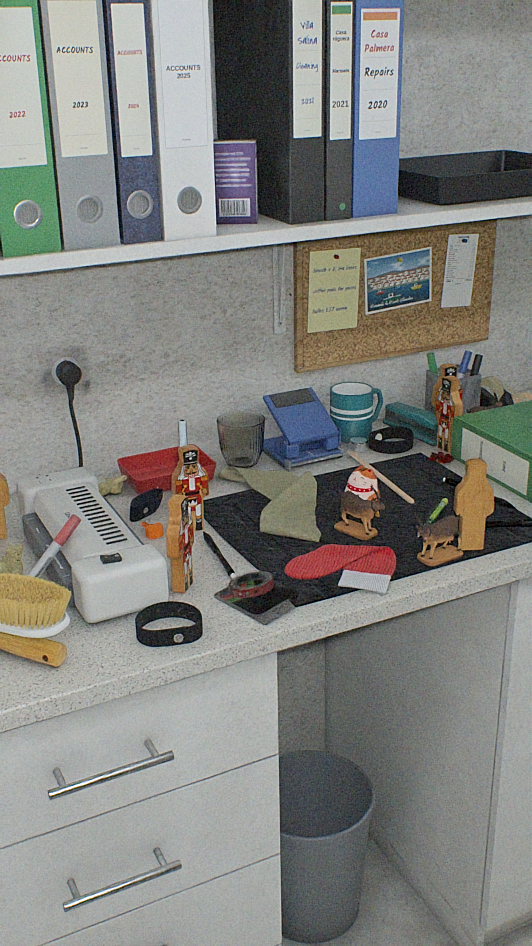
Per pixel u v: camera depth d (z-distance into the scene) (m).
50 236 1.283
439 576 1.427
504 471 1.688
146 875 1.320
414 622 1.795
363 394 1.856
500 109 1.879
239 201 1.440
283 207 1.450
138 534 1.566
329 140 1.418
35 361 1.655
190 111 1.301
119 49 1.238
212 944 1.483
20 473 1.713
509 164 1.850
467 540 1.482
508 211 1.572
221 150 1.413
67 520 1.440
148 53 1.255
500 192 1.598
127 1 1.223
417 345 1.966
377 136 1.450
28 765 1.226
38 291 1.617
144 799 1.331
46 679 1.218
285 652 2.118
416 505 1.632
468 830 1.765
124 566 1.314
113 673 1.227
